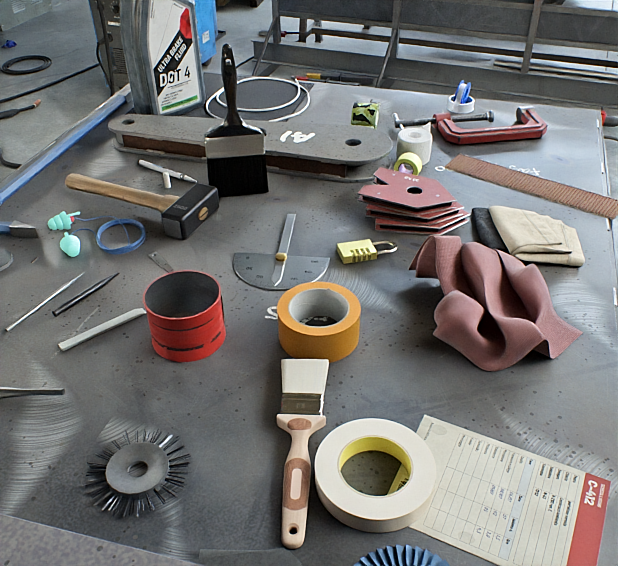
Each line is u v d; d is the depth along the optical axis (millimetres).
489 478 717
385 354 870
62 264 1036
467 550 653
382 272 1008
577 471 723
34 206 1173
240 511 691
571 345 878
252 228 1108
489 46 4140
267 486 714
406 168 1261
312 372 822
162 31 1325
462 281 926
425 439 759
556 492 702
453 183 1214
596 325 907
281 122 1321
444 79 4041
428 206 1067
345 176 1217
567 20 3589
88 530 677
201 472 730
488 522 676
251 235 1091
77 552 465
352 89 1564
